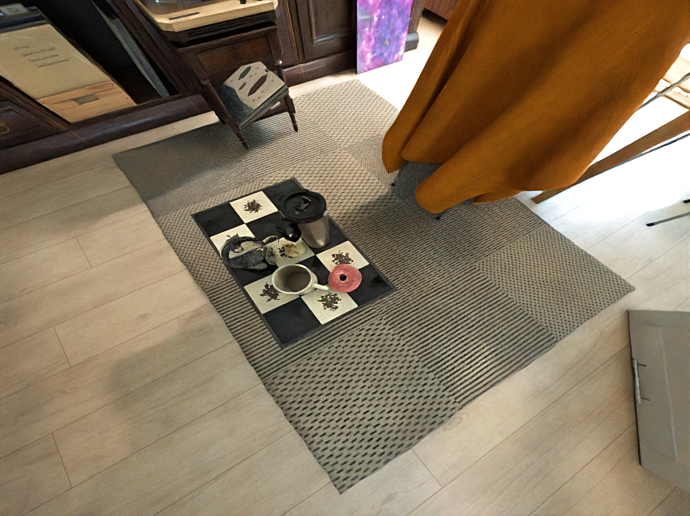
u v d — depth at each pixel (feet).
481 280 3.080
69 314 2.792
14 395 2.476
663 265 3.259
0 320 2.745
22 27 2.557
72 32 3.337
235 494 2.233
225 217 1.901
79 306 2.830
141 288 2.931
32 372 2.559
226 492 2.237
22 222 3.218
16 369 2.565
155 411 2.460
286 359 2.663
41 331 2.714
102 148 3.736
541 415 2.548
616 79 1.298
